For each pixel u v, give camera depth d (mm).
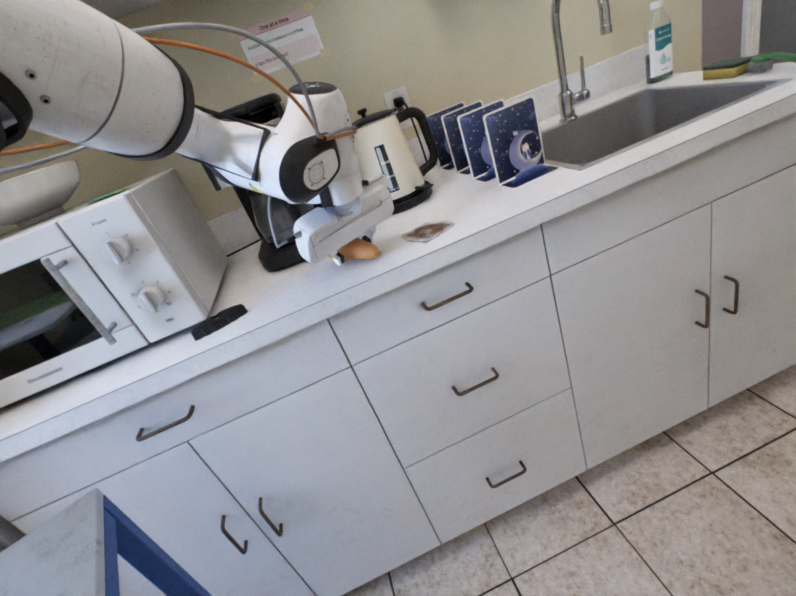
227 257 1174
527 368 937
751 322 1081
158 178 845
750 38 1421
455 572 1125
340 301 731
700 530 1023
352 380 825
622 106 1233
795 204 959
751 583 909
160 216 771
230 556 920
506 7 1193
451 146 1099
